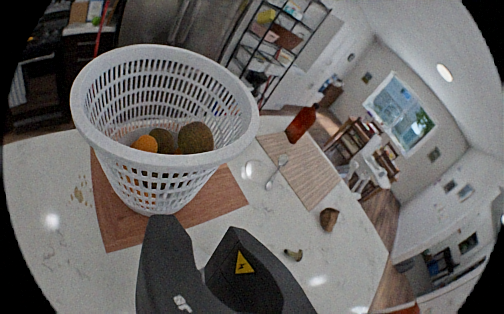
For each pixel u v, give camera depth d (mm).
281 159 692
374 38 3570
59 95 751
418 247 1768
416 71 2903
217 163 188
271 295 75
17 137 510
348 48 2776
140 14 753
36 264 92
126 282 219
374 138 1860
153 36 951
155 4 757
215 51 1380
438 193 2436
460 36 634
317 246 516
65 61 646
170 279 52
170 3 813
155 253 61
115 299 181
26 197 142
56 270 127
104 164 182
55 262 135
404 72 3306
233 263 103
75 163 283
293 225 528
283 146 769
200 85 363
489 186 905
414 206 3065
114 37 799
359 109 4531
